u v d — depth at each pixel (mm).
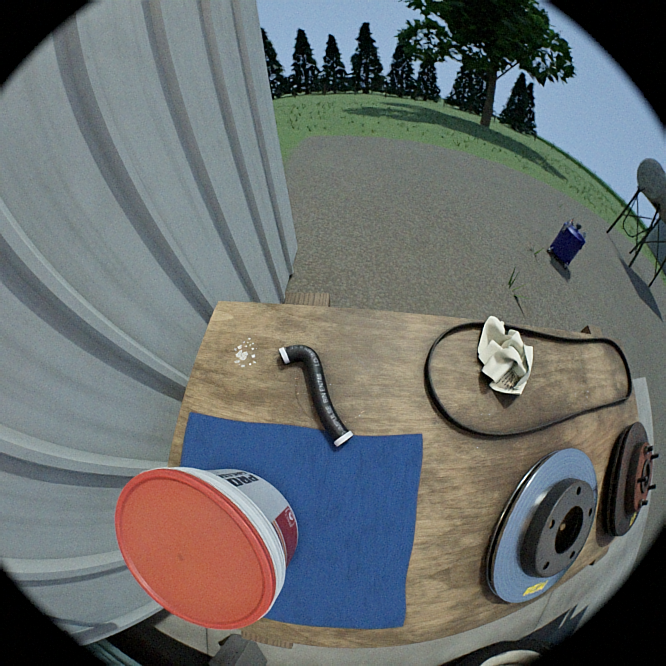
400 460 268
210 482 155
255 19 288
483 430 271
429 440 278
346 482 260
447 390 312
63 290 175
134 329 342
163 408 422
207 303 569
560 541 113
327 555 203
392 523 221
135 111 193
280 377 346
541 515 144
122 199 258
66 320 194
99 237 234
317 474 268
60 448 152
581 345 308
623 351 262
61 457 143
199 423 310
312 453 284
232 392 337
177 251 419
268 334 387
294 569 192
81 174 159
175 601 74
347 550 206
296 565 196
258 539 125
